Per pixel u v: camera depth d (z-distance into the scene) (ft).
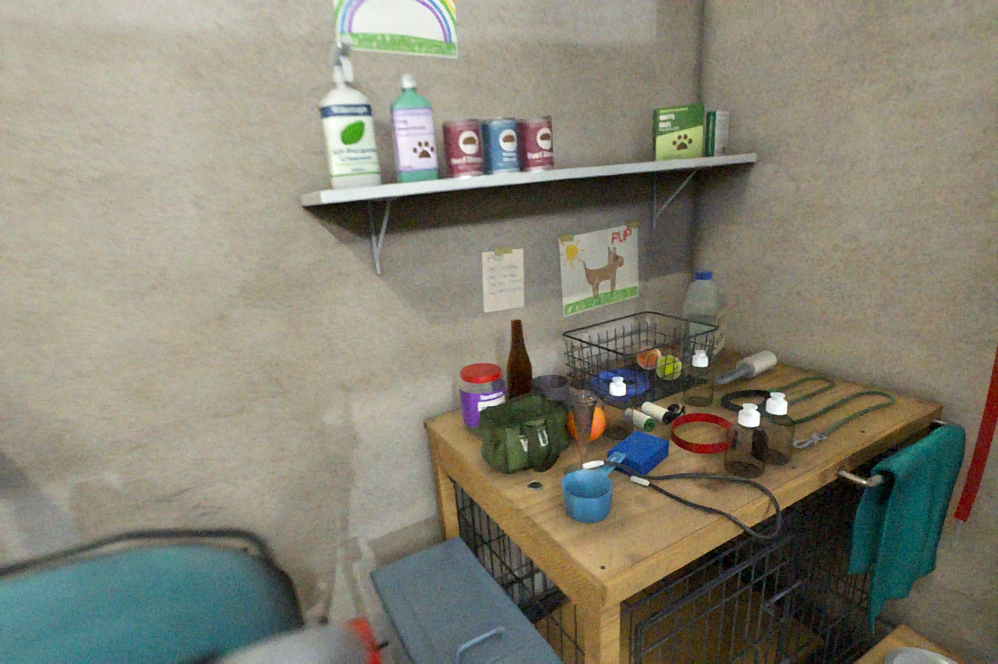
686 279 5.044
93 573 1.000
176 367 3.126
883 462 2.930
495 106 3.663
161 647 0.912
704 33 4.357
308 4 2.965
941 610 3.756
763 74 4.002
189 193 2.929
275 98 3.009
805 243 4.012
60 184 2.653
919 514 3.079
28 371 2.788
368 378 3.735
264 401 3.427
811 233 3.955
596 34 3.897
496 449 3.036
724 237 4.639
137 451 3.140
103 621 0.920
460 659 2.750
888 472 2.879
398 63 3.281
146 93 2.722
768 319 4.437
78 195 2.698
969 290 3.201
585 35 3.855
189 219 2.962
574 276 4.376
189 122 2.843
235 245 3.109
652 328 4.989
